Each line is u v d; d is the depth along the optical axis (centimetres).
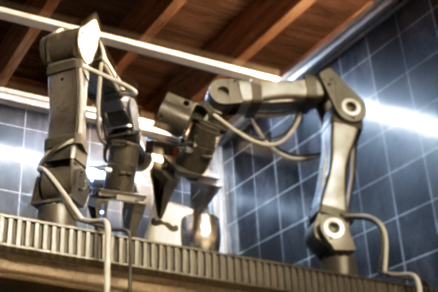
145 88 355.2
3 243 100.3
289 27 305.5
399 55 181.3
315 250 138.4
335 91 148.3
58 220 118.0
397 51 182.3
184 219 139.1
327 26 303.0
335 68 205.1
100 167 152.6
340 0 287.8
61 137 126.7
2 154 233.1
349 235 134.0
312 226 137.5
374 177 181.4
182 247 108.8
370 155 184.4
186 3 296.5
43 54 136.0
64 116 129.8
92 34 139.9
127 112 153.5
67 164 130.5
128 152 152.2
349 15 295.6
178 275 107.3
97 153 244.2
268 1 281.3
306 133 212.0
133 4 299.5
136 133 155.3
